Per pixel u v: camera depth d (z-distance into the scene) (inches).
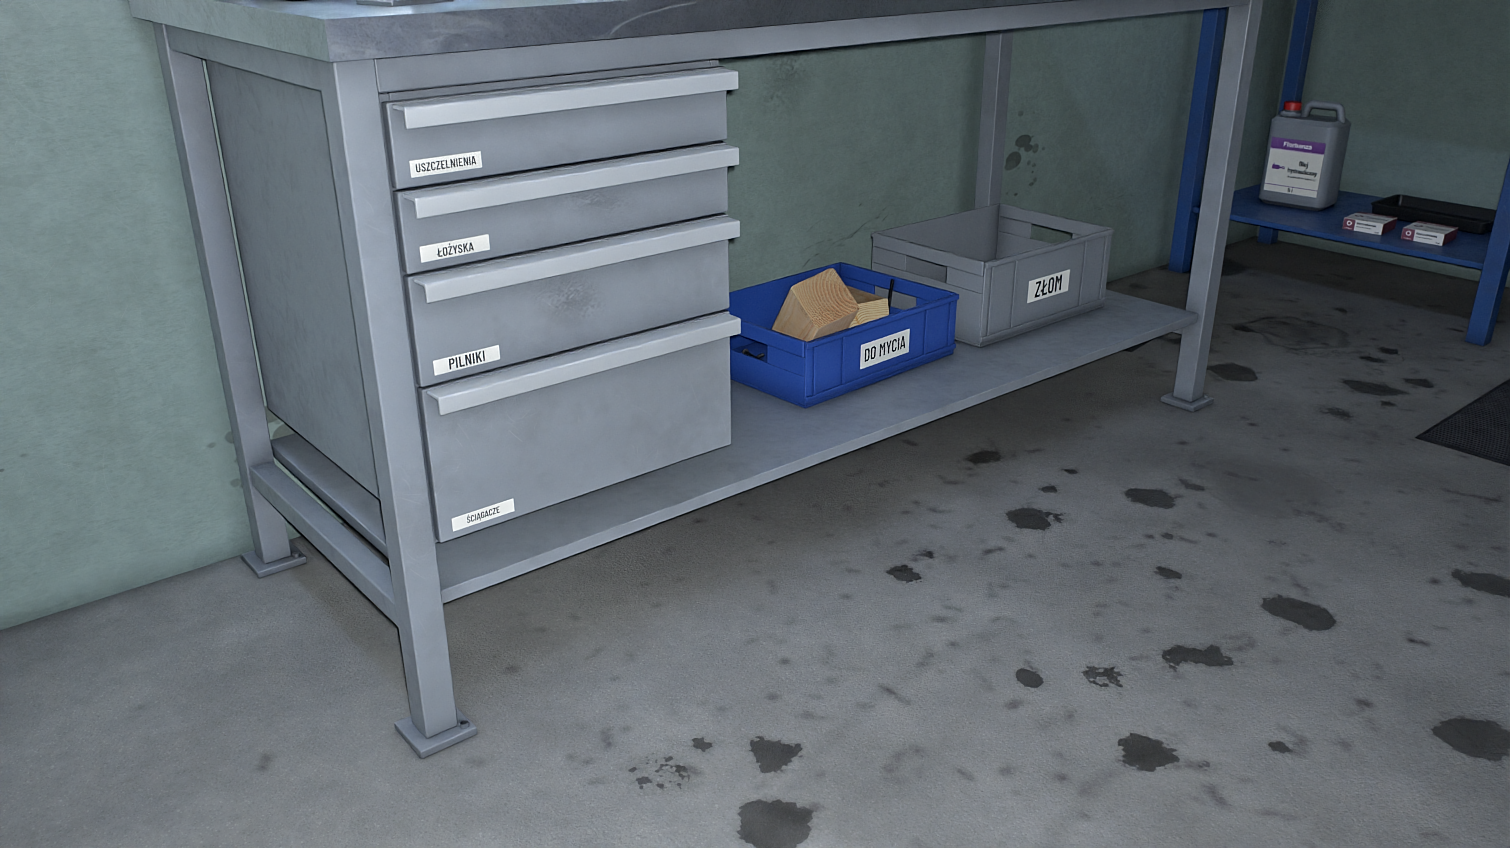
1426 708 64.41
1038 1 72.16
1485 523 83.42
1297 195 134.95
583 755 61.17
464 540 64.71
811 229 104.45
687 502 68.95
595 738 62.41
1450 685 66.28
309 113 56.60
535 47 53.97
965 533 82.44
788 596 75.07
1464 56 131.30
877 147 106.54
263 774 59.95
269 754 61.36
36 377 69.05
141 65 67.63
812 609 73.68
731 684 66.66
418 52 48.94
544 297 57.71
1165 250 142.10
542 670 67.96
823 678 67.14
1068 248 95.57
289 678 67.36
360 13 48.54
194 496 77.00
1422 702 64.89
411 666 60.48
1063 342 93.22
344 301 59.50
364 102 49.64
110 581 75.24
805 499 87.23
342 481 71.38
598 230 58.51
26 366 68.54
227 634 71.45
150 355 72.67
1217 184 95.42
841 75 101.26
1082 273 97.71
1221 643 70.12
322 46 47.00
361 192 50.71
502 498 59.71
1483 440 95.76
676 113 59.35
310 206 59.71
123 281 70.44
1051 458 93.44
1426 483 89.16
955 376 86.66
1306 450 94.58
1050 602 74.29
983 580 76.73
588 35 53.63
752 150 97.59
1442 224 127.02
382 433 55.01
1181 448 95.03
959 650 69.59
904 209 111.21
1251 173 149.40
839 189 105.14
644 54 57.70
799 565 78.57
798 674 67.50
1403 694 65.55
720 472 72.27
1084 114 124.18
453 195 51.82
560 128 55.49
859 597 74.93
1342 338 118.61
